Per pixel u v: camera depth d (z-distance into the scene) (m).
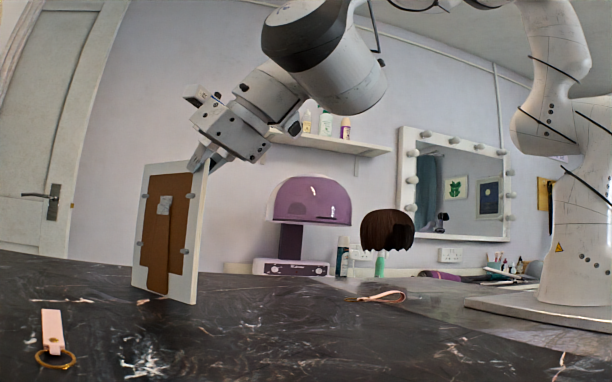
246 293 0.606
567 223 0.487
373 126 1.852
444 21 1.865
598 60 1.876
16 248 1.060
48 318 0.238
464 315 0.493
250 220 1.586
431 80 2.032
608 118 0.449
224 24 1.641
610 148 0.451
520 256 2.019
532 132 0.549
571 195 0.486
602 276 0.429
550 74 0.503
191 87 0.504
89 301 0.389
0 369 0.152
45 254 1.087
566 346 0.294
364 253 1.723
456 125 2.053
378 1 1.756
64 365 0.186
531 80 2.412
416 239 1.864
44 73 1.151
